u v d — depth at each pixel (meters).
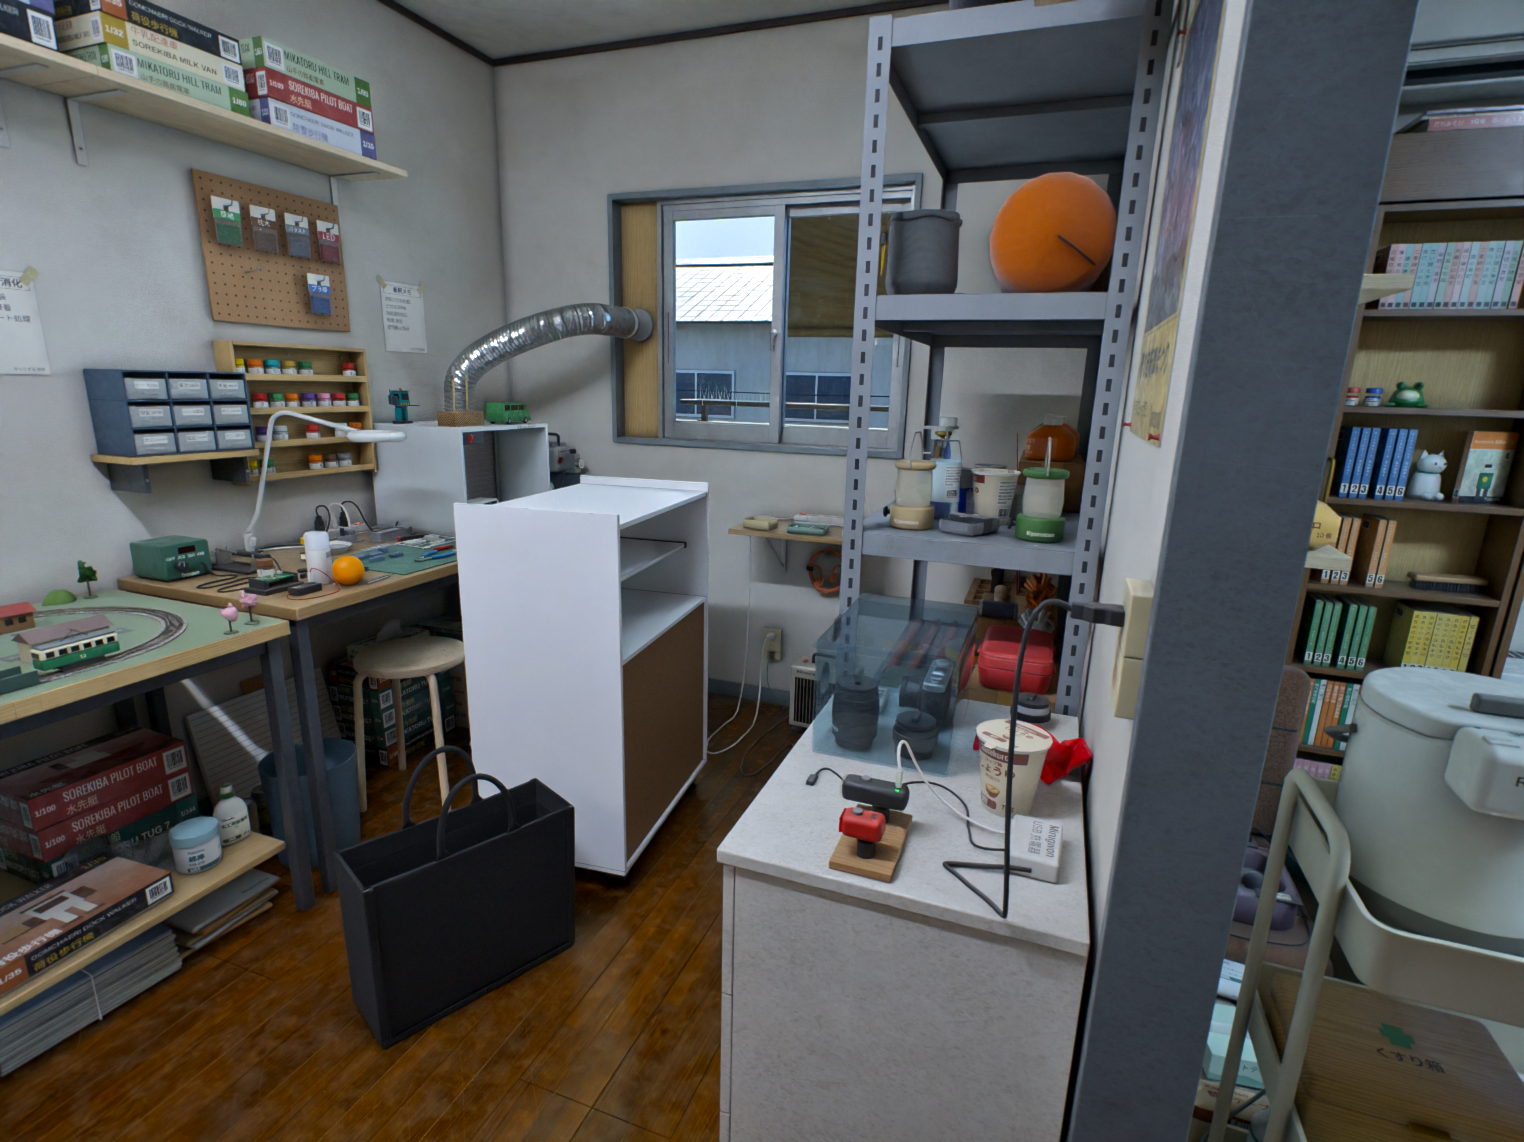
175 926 1.640
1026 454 1.809
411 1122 1.279
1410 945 0.710
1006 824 0.784
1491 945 0.774
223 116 1.763
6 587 1.660
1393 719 0.811
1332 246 0.539
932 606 2.690
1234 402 0.580
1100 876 0.859
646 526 2.245
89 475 1.781
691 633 2.171
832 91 2.436
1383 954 0.723
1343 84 0.517
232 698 2.161
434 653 2.194
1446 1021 0.919
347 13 2.260
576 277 2.897
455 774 2.400
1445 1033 0.902
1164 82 1.228
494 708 1.812
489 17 2.484
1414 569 2.021
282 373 2.166
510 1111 1.303
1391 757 0.811
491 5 2.404
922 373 2.529
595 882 1.902
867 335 1.357
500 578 1.724
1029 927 0.816
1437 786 0.775
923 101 1.568
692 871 1.955
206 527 2.042
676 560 2.245
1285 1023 0.933
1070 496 1.744
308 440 2.221
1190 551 0.613
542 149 2.831
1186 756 0.648
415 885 1.397
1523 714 0.766
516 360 3.072
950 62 1.378
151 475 1.903
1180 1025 0.702
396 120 2.460
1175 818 0.663
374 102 2.377
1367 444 1.893
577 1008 1.520
